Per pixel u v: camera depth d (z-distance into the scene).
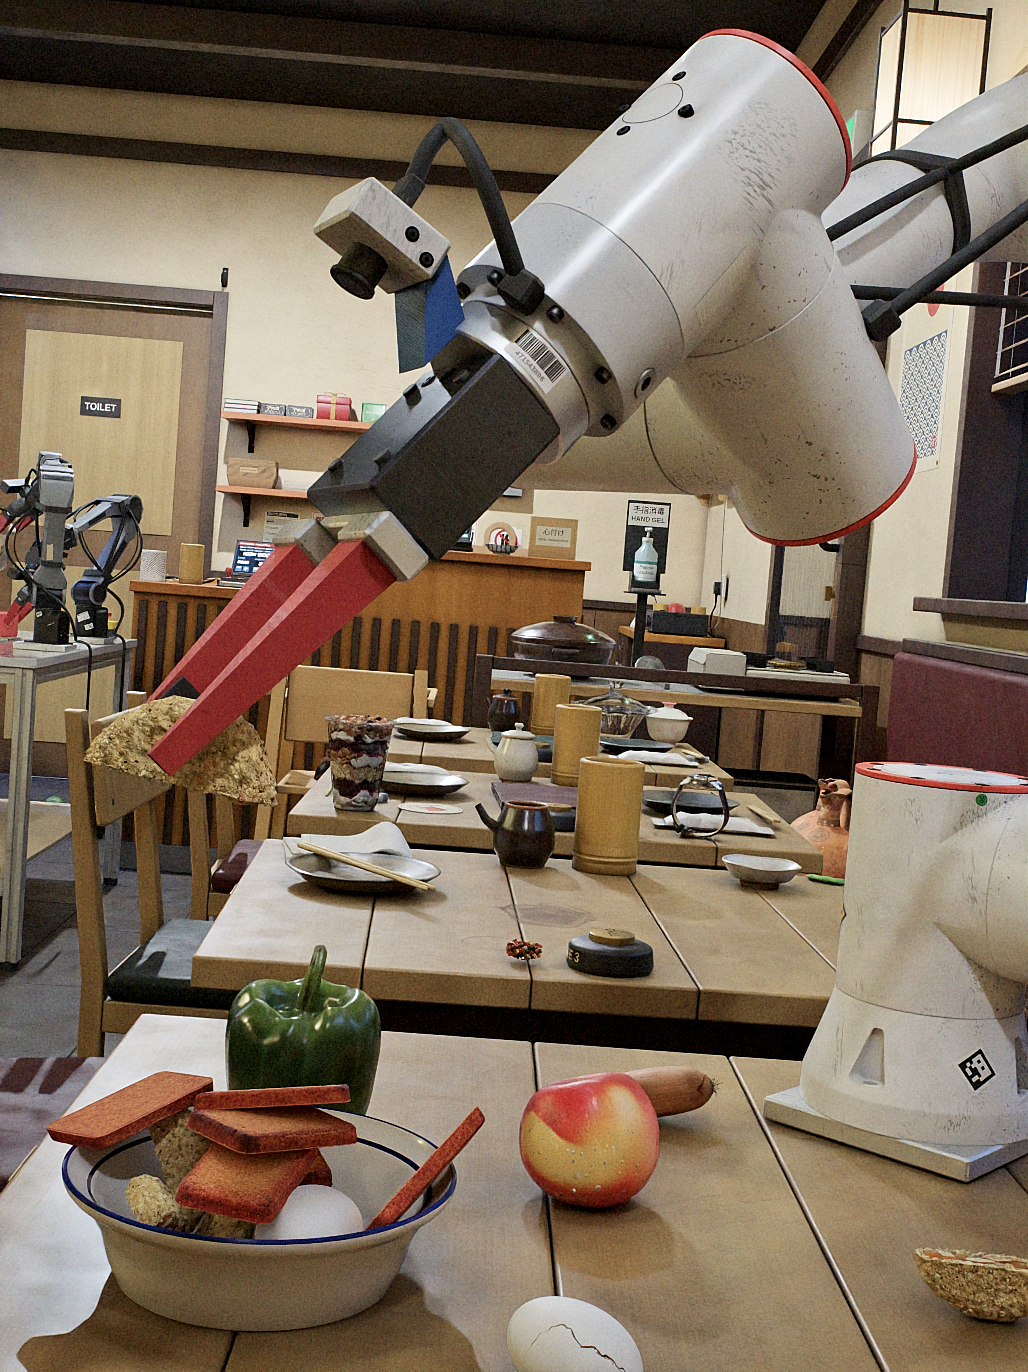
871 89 4.531
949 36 3.173
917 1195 0.950
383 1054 1.142
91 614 4.727
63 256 7.018
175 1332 0.713
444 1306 0.759
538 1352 0.661
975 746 2.998
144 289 7.021
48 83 6.966
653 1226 0.873
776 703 3.706
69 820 4.817
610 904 1.736
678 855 2.192
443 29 5.868
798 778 3.916
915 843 1.007
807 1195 0.936
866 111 4.472
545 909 1.681
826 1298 0.800
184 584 5.306
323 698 3.759
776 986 1.430
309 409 6.910
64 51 6.495
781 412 0.650
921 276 0.897
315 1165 0.771
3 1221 0.815
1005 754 2.829
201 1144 0.800
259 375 7.073
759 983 1.436
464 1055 1.154
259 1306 0.713
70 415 7.141
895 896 1.015
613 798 1.900
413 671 5.360
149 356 7.131
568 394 0.578
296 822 2.185
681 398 0.673
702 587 7.150
